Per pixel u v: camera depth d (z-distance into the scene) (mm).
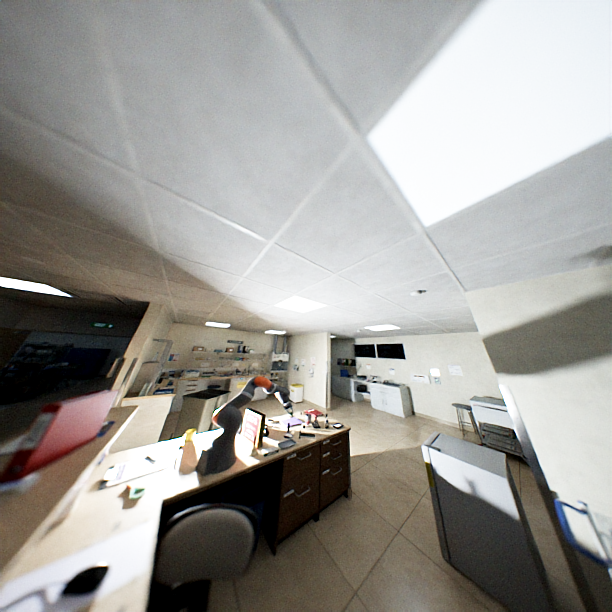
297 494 1233
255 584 923
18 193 704
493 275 1180
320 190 629
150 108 434
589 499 847
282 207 710
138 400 2117
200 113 438
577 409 937
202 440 1342
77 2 303
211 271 1326
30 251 1159
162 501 803
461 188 595
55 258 1239
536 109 403
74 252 1144
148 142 506
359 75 367
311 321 3164
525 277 1186
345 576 975
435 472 1224
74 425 678
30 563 552
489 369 3124
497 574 921
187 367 4074
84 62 368
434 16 300
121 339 7158
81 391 4434
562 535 872
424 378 3859
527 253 929
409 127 445
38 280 1701
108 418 1025
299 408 3913
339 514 1353
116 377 1941
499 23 303
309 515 1246
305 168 557
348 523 1283
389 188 607
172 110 435
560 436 954
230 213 755
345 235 858
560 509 772
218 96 407
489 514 997
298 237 889
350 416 3555
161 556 609
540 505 1533
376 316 2532
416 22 306
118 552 593
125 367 2008
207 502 1321
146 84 394
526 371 1110
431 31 314
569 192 593
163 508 1172
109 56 357
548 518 1407
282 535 1101
